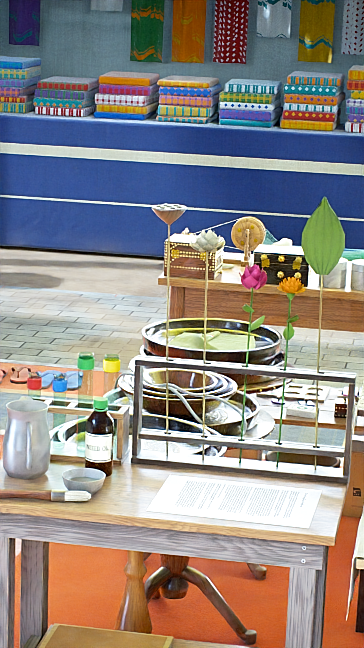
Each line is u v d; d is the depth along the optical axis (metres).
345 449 3.021
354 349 7.109
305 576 2.805
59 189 8.983
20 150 8.973
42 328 7.272
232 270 4.970
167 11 11.135
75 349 6.915
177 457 3.105
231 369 3.026
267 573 4.498
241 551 2.816
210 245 2.967
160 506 2.860
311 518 2.829
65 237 9.041
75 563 4.516
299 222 8.774
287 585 4.418
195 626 4.125
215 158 8.779
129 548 2.854
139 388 3.070
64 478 2.898
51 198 9.004
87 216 8.989
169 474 3.039
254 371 3.019
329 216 2.943
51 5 11.269
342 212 8.718
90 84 9.026
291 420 4.887
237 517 2.819
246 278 2.970
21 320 7.411
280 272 4.765
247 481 3.017
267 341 4.516
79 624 4.110
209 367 3.034
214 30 11.022
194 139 8.777
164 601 4.276
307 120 8.775
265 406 5.020
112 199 8.940
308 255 2.968
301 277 4.759
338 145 8.639
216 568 4.520
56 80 9.067
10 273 8.462
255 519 2.813
